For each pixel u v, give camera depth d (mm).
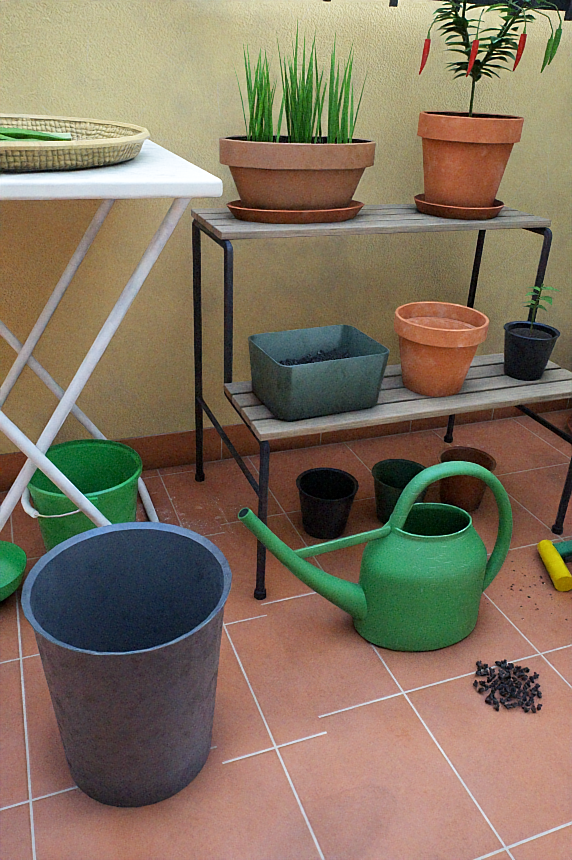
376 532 1100
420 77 1453
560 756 986
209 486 1565
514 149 1602
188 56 1283
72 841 849
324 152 1191
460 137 1272
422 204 1374
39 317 1298
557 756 985
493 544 1420
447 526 1208
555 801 925
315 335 1252
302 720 1019
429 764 964
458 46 1454
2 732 979
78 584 938
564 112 1607
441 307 1311
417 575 1084
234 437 1658
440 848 862
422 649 1143
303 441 1733
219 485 1570
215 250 1455
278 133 1202
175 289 1460
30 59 1199
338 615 1216
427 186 1377
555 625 1219
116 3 1209
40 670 1080
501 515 1157
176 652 781
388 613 1119
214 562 910
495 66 1296
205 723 902
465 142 1280
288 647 1144
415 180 1548
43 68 1212
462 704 1058
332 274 1574
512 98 1547
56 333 1412
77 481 1352
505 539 1173
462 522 1173
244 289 1514
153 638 1021
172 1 1237
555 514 1528
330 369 1118
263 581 1230
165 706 815
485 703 1062
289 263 1526
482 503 1553
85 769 870
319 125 1236
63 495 1163
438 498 1563
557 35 1224
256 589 1240
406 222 1299
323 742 987
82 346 1442
